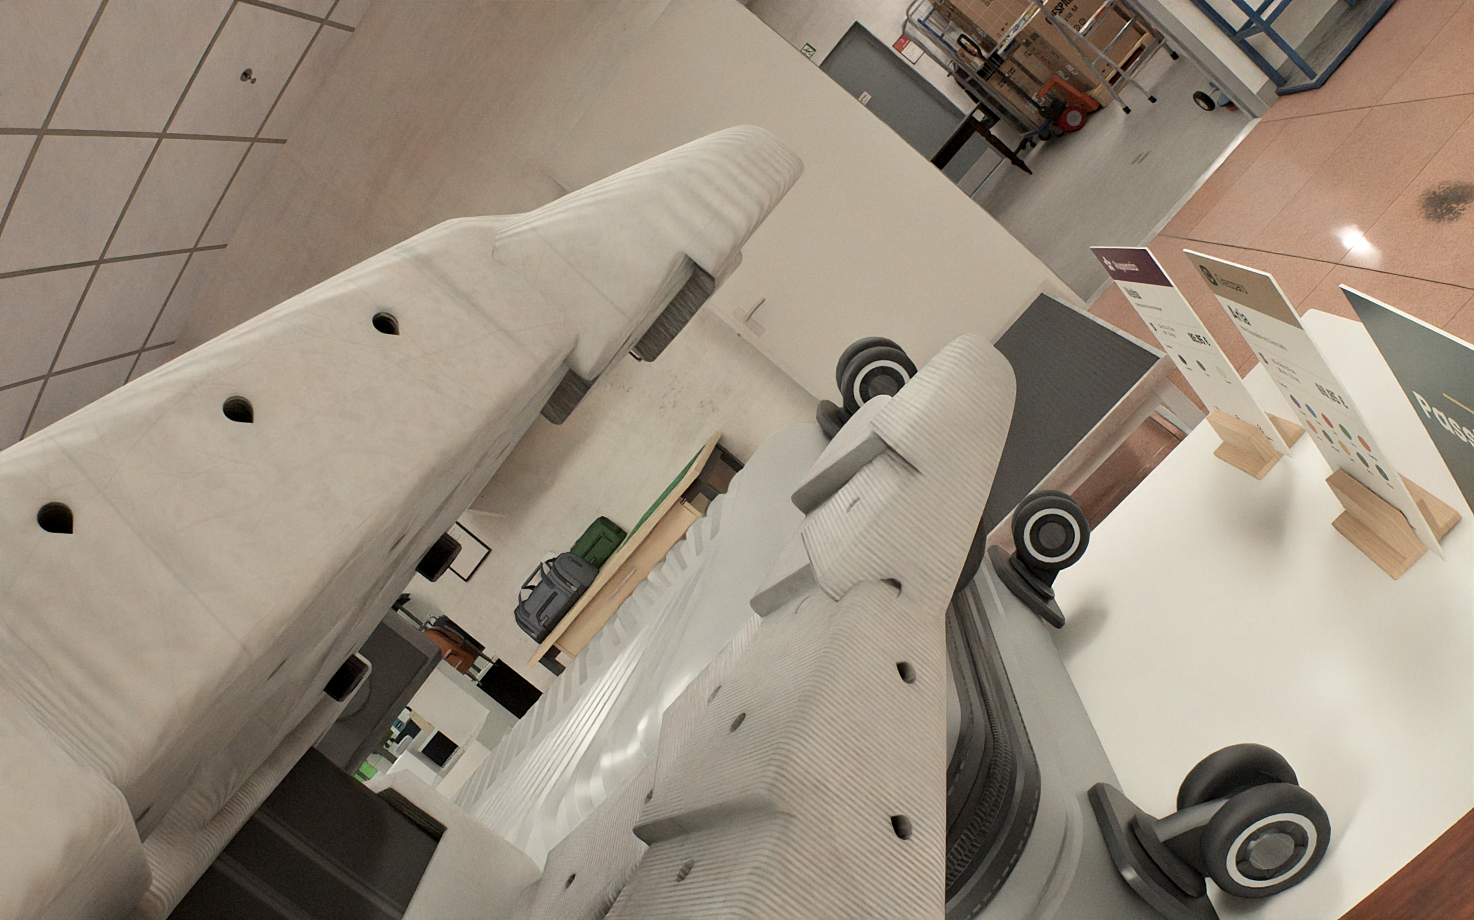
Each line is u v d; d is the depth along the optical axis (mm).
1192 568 518
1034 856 302
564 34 3726
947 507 61
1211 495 552
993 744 320
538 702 651
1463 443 250
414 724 8101
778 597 70
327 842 78
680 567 511
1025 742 336
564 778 360
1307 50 3337
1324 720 355
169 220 3626
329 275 4161
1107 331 1896
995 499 1793
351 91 3905
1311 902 300
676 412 4128
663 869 56
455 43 3791
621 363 4098
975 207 3647
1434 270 1766
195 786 59
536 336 55
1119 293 3527
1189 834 317
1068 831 317
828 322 3807
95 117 2810
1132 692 486
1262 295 348
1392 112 2414
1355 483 401
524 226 57
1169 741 432
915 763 55
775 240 3748
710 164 58
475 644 6886
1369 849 294
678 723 72
